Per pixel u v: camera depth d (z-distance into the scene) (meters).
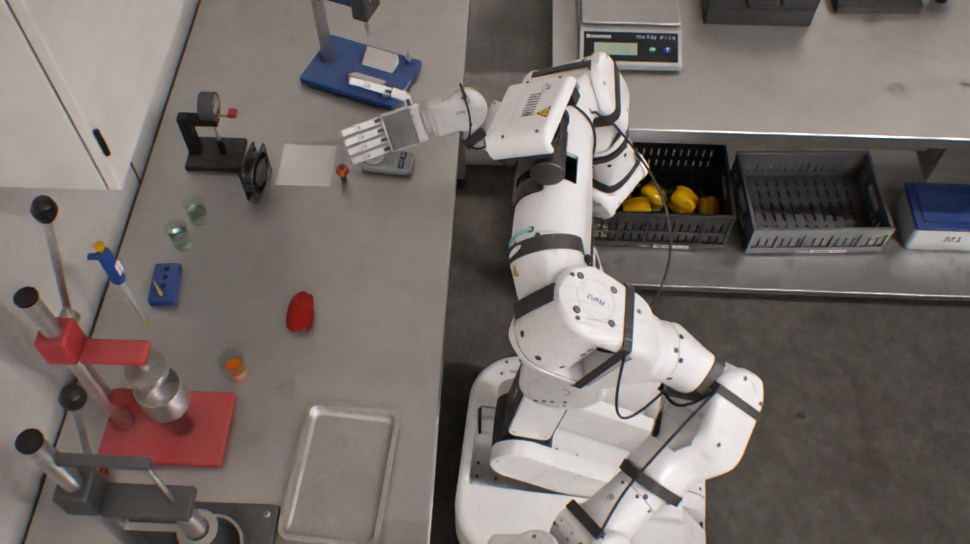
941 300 2.796
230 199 1.916
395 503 1.544
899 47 2.157
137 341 1.382
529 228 1.211
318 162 1.970
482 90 2.819
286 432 1.618
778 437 2.548
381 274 1.806
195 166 1.949
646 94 2.077
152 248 1.846
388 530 1.518
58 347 1.321
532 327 1.185
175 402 1.468
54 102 1.071
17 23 0.974
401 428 1.621
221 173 1.956
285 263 1.823
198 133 2.021
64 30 1.036
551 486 2.046
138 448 1.578
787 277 2.608
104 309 1.765
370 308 1.762
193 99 2.080
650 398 2.202
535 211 1.227
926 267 2.624
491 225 2.971
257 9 2.251
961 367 2.666
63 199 1.620
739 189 2.711
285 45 2.178
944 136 1.999
